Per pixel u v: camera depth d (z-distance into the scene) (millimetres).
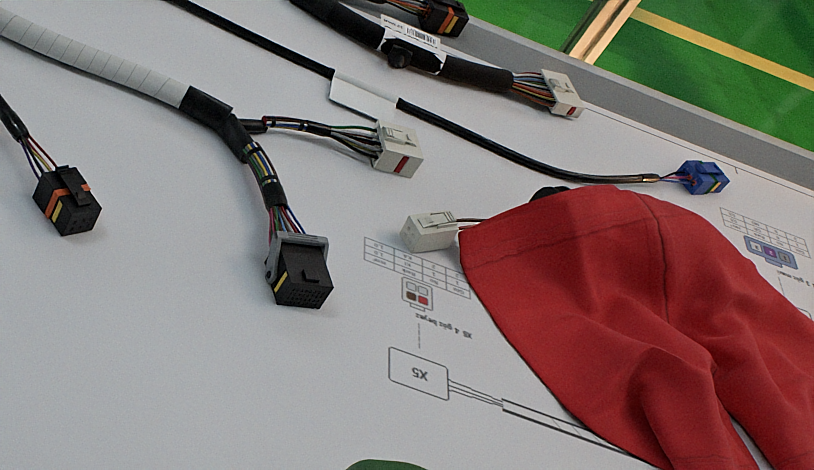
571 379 727
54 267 644
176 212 705
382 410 664
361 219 762
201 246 695
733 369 773
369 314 709
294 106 812
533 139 889
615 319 776
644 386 727
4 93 717
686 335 796
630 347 727
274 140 781
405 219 777
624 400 728
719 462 703
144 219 692
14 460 560
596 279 784
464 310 741
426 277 748
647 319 770
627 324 772
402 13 938
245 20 855
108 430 590
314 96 827
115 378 611
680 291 799
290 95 818
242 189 739
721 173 921
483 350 724
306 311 692
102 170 705
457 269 764
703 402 715
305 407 645
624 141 931
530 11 3095
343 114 826
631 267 792
